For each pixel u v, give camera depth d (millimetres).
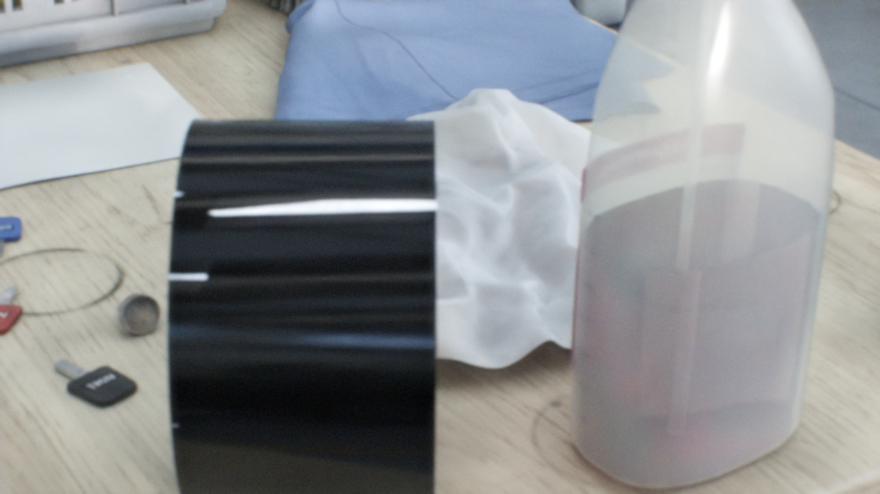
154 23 1016
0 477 597
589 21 1063
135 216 798
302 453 507
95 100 936
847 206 812
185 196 508
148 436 622
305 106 882
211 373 496
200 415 500
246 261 497
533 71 971
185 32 1037
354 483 517
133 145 876
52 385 655
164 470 601
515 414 637
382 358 495
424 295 495
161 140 883
